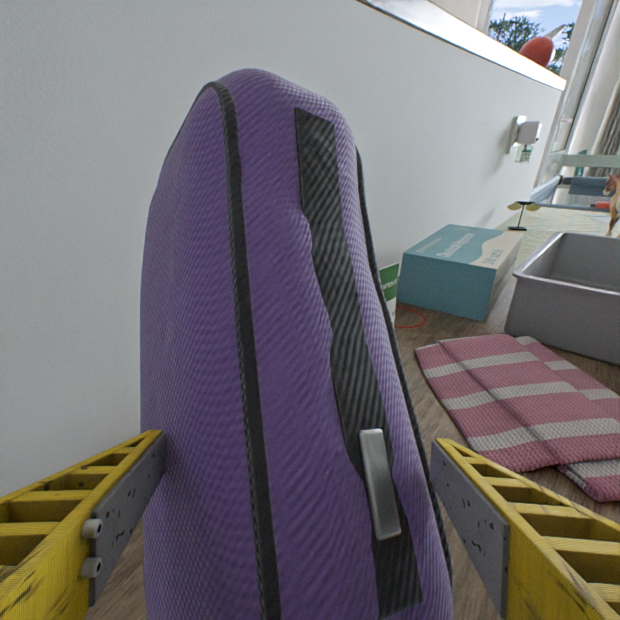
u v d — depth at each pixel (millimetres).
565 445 312
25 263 229
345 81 427
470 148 833
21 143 215
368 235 154
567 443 313
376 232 584
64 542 73
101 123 243
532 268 531
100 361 280
